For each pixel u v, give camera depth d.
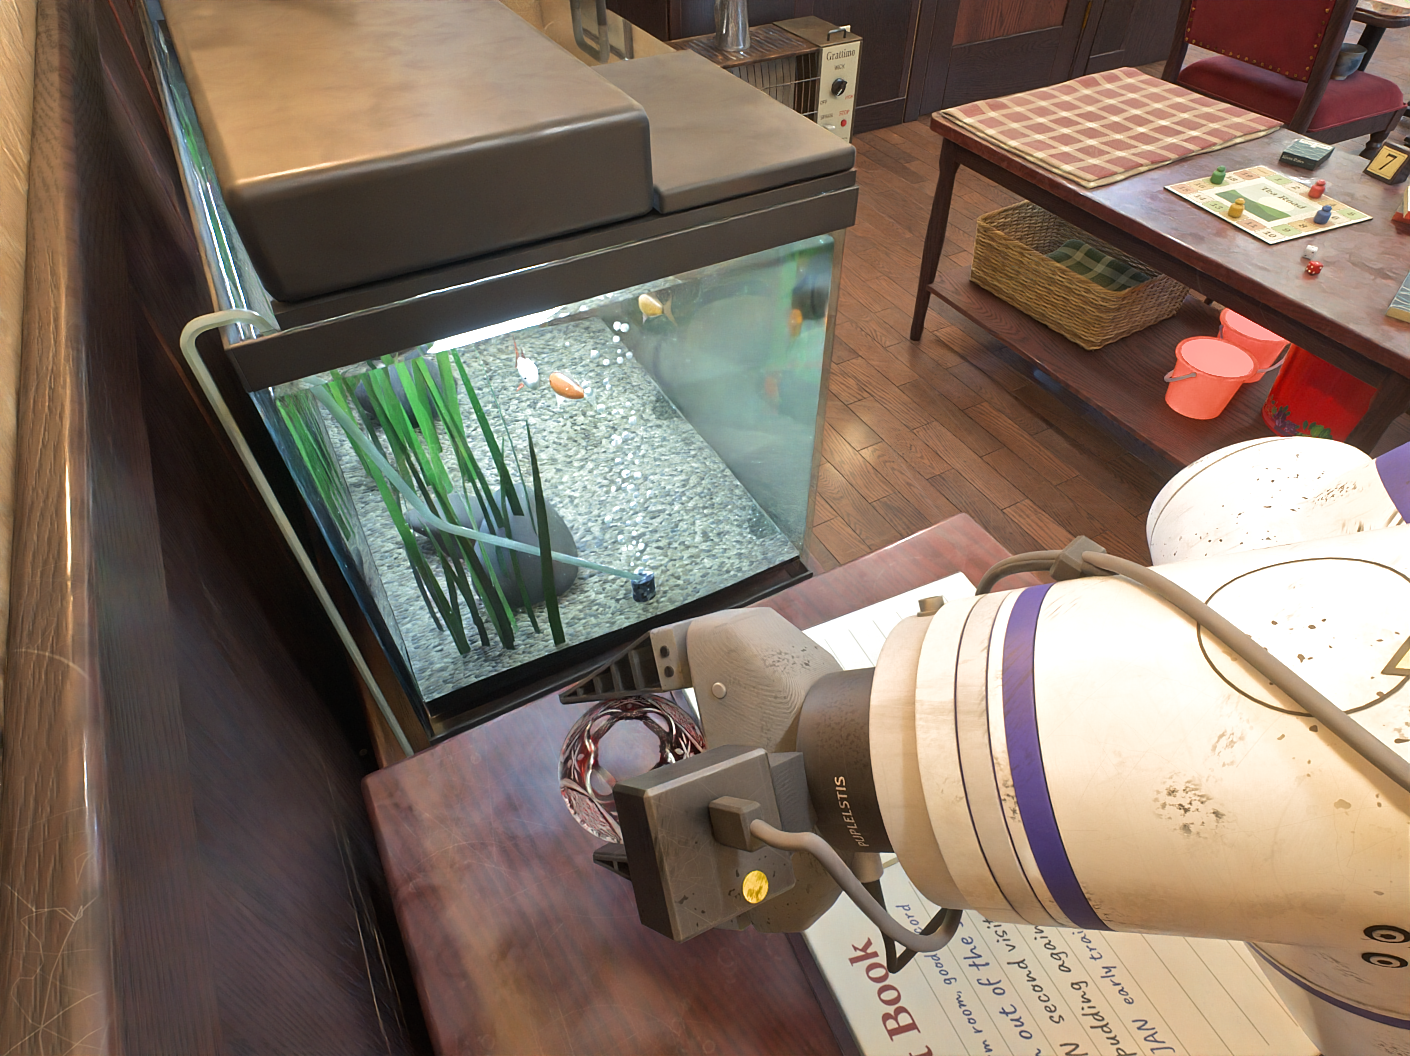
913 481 1.788
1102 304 1.741
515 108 0.345
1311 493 0.341
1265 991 0.370
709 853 0.230
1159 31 3.603
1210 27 2.332
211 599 0.383
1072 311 1.817
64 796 0.174
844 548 1.651
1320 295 1.262
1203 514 0.366
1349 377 1.471
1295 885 0.180
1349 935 0.183
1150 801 0.192
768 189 0.405
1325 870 0.175
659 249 0.391
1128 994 0.369
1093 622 0.216
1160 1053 0.353
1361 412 1.514
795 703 0.285
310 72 0.376
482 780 0.453
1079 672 0.209
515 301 0.372
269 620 0.493
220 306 0.346
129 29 1.217
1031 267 1.857
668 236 0.389
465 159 0.324
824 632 0.507
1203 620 0.193
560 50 0.398
